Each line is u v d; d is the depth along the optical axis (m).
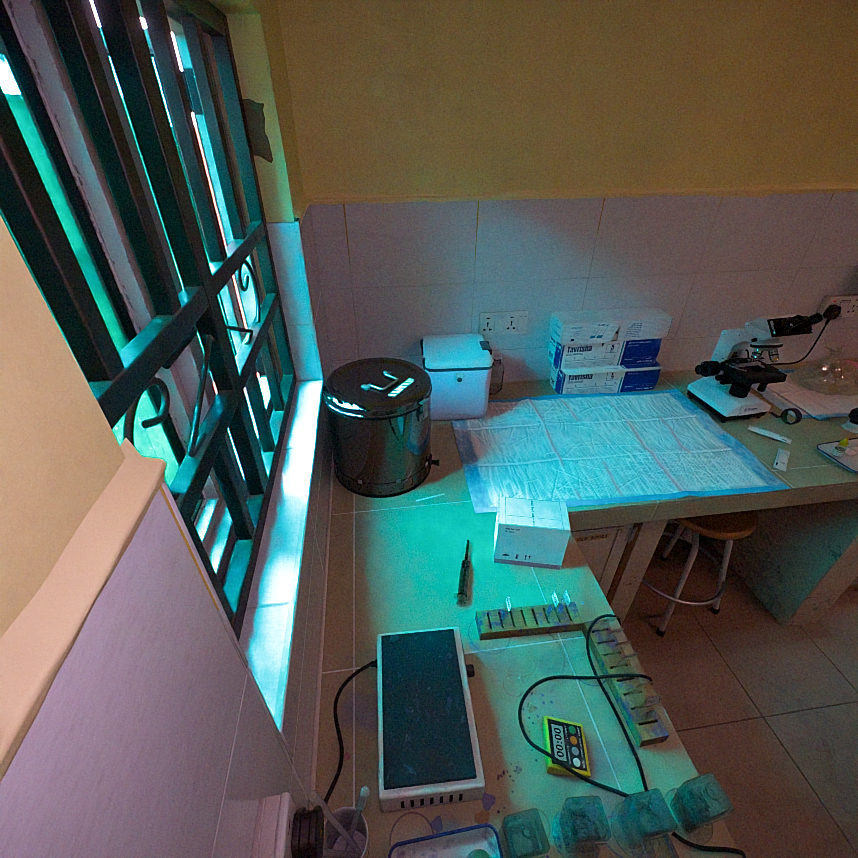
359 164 1.253
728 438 1.397
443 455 1.343
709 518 1.558
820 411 1.517
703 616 1.856
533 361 1.686
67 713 0.198
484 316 1.542
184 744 0.301
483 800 0.661
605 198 1.386
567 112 1.250
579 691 0.787
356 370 1.195
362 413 1.038
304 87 1.142
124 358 0.425
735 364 1.431
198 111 0.882
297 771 0.606
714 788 1.378
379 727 0.683
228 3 0.763
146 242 0.474
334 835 0.610
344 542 1.067
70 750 0.198
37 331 0.213
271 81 0.899
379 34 1.103
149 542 0.277
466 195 1.328
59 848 0.187
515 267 1.471
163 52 0.568
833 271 1.641
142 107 0.495
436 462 1.263
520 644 0.858
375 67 1.138
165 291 0.505
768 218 1.493
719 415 1.480
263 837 0.417
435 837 0.610
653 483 1.230
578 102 1.241
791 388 1.651
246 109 0.917
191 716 0.314
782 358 1.840
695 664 1.692
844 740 1.484
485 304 1.531
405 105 1.192
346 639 0.867
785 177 1.433
